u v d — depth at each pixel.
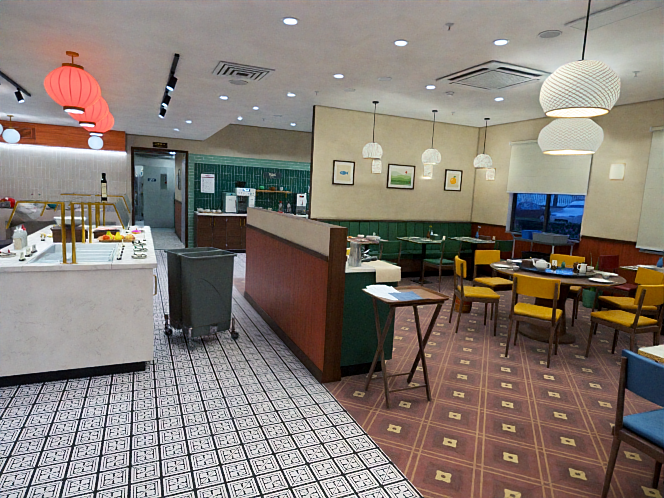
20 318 3.029
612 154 6.218
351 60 4.652
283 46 2.967
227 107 5.405
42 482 2.145
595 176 6.454
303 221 3.758
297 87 6.017
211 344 4.106
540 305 4.791
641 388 1.990
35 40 3.107
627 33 3.547
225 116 6.123
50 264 3.077
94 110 4.161
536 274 4.539
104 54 3.370
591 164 6.509
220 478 2.239
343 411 2.982
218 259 3.991
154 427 2.674
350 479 2.282
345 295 3.423
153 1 2.332
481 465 2.457
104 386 3.170
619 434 2.114
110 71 3.893
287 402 3.068
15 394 2.991
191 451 2.453
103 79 4.219
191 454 2.425
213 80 4.037
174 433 2.620
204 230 9.302
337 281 3.319
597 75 2.350
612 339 4.865
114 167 9.023
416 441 2.663
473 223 8.813
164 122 7.054
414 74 5.073
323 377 3.390
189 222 9.793
